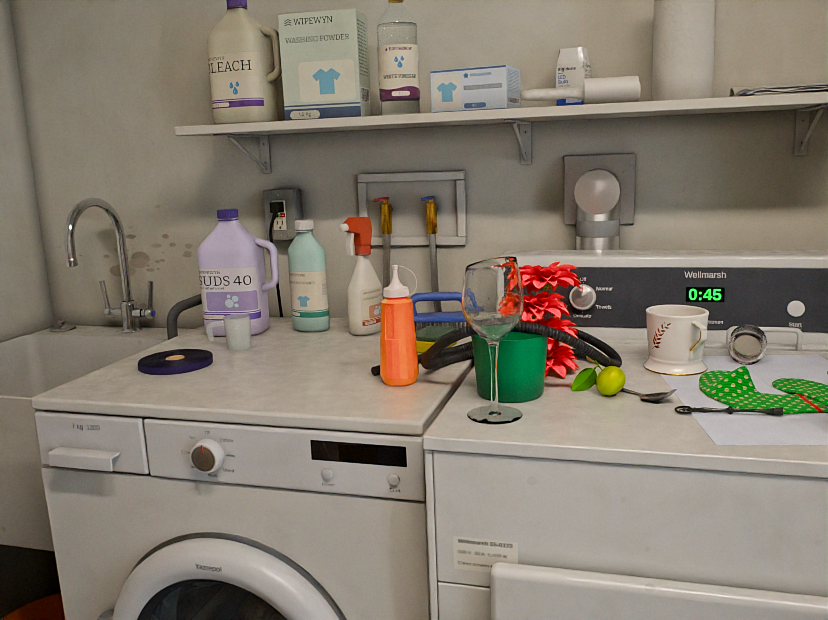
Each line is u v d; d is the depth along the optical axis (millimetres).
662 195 1641
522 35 1650
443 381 1274
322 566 1186
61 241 2095
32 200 2075
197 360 1416
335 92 1604
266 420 1156
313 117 1625
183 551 1211
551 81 1654
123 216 2023
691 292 1468
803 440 964
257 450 1169
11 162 2001
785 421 1031
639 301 1495
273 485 1175
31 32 1982
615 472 973
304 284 1641
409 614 1161
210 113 1891
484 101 1502
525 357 1130
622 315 1503
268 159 1869
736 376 1144
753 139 1569
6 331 1998
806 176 1556
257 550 1199
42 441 1284
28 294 2068
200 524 1234
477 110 1455
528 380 1144
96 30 1929
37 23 1972
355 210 1841
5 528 1583
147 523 1264
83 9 1927
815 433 985
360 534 1155
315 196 1861
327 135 1820
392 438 1102
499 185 1733
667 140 1615
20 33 1992
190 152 1929
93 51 1944
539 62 1652
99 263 2076
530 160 1697
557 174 1692
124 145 1977
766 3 1510
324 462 1141
